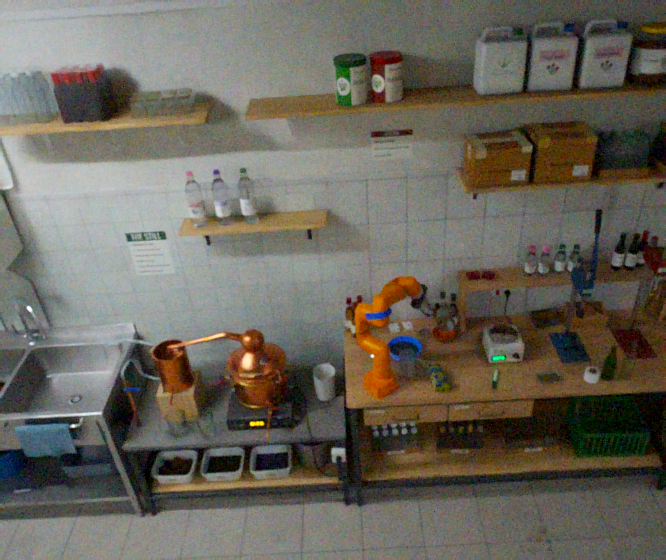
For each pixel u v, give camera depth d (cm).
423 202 311.7
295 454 362.2
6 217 304.4
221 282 337.2
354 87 257.7
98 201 308.2
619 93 257.3
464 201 311.8
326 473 349.4
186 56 268.8
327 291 341.9
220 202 296.0
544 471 341.0
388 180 304.4
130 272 332.4
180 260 328.6
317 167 299.7
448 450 352.0
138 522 350.8
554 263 334.6
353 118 286.0
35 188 303.5
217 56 269.0
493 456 350.2
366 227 319.5
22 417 301.6
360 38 265.8
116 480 352.0
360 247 326.3
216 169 291.7
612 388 296.9
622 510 338.7
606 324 334.1
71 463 363.4
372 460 353.0
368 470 347.3
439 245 326.4
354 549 328.9
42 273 331.8
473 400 299.8
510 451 349.6
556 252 330.3
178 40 264.9
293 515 348.5
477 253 329.8
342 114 284.8
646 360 311.6
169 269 331.4
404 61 271.6
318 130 289.0
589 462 342.8
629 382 299.5
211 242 322.5
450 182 305.6
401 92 263.6
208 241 321.5
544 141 270.7
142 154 294.3
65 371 357.8
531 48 253.0
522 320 344.6
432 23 262.8
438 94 268.5
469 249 328.2
